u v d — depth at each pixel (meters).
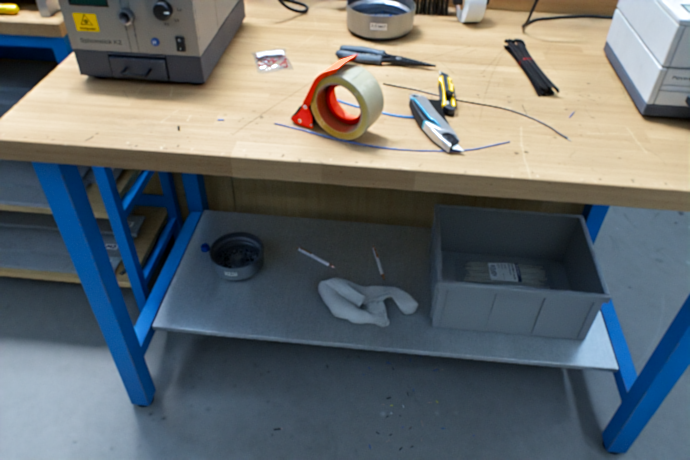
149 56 0.976
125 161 0.878
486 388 1.537
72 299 1.741
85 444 1.388
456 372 1.574
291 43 1.169
